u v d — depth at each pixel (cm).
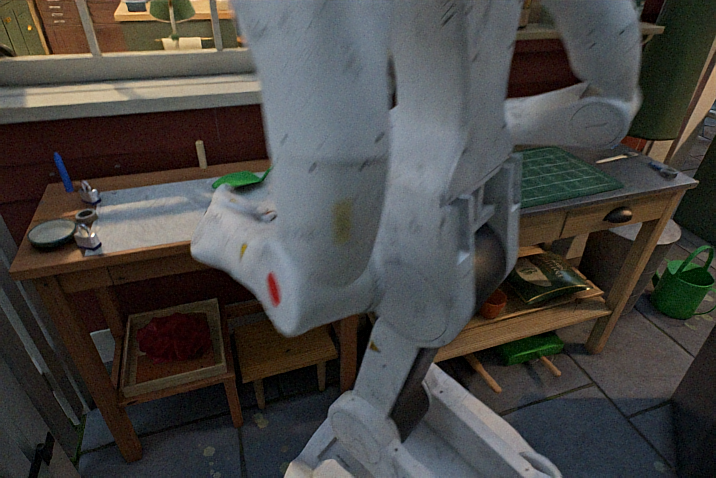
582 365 167.9
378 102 30.4
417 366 73.3
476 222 58.7
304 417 146.5
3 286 104.4
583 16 59.2
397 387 77.0
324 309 36.8
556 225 120.5
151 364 127.2
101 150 116.6
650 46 151.7
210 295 155.1
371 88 29.7
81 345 103.5
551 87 154.7
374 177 31.8
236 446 137.6
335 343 172.8
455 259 52.1
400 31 46.6
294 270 35.1
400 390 78.4
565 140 71.6
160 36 264.1
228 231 56.9
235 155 130.0
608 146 67.9
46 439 111.6
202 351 131.6
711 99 217.1
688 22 144.9
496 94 52.1
